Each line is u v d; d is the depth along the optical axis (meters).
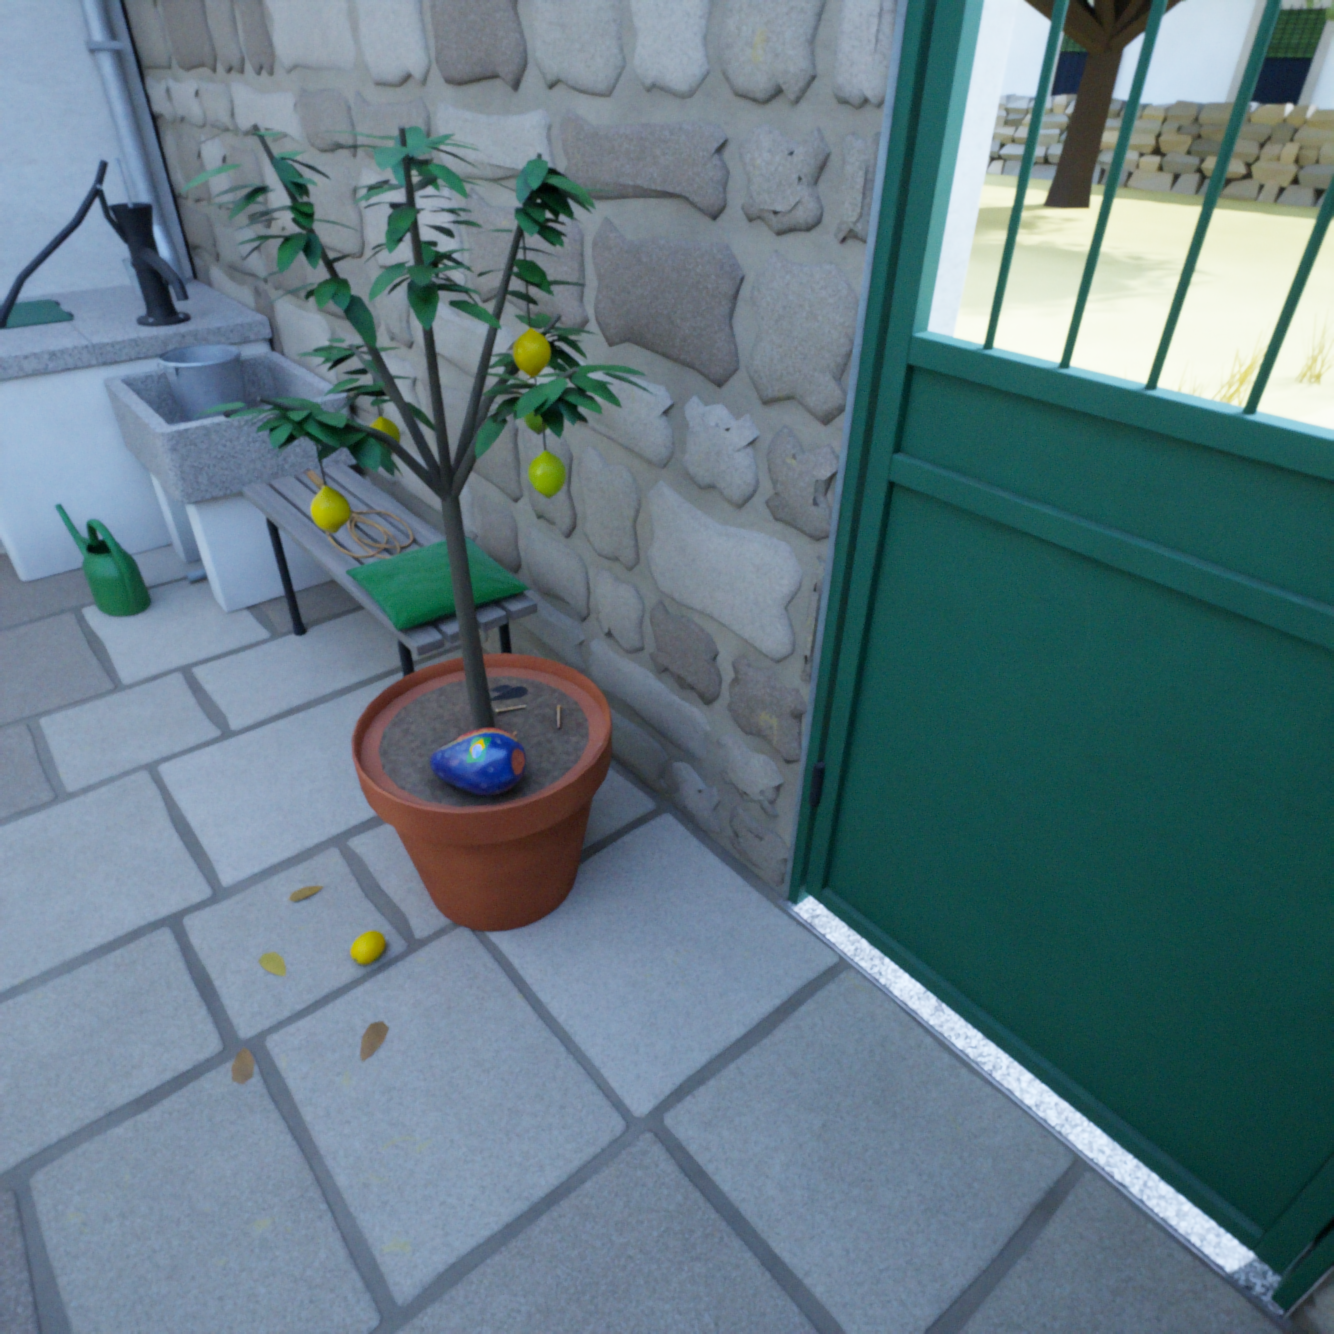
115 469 3.043
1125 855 1.260
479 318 1.140
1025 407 1.138
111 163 3.340
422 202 2.044
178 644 2.721
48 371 2.785
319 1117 1.515
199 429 2.534
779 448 1.447
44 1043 1.622
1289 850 1.079
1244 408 0.946
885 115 1.102
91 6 3.048
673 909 1.896
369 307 2.480
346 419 1.249
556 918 1.872
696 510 1.682
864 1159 1.468
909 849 1.605
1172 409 0.988
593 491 1.914
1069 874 1.348
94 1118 1.509
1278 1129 1.228
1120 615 1.139
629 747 2.201
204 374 2.801
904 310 1.202
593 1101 1.544
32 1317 1.271
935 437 1.257
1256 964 1.166
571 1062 1.604
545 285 1.237
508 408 1.248
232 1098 1.540
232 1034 1.646
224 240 3.225
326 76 2.205
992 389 1.164
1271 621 0.987
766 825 1.884
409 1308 1.289
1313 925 1.089
